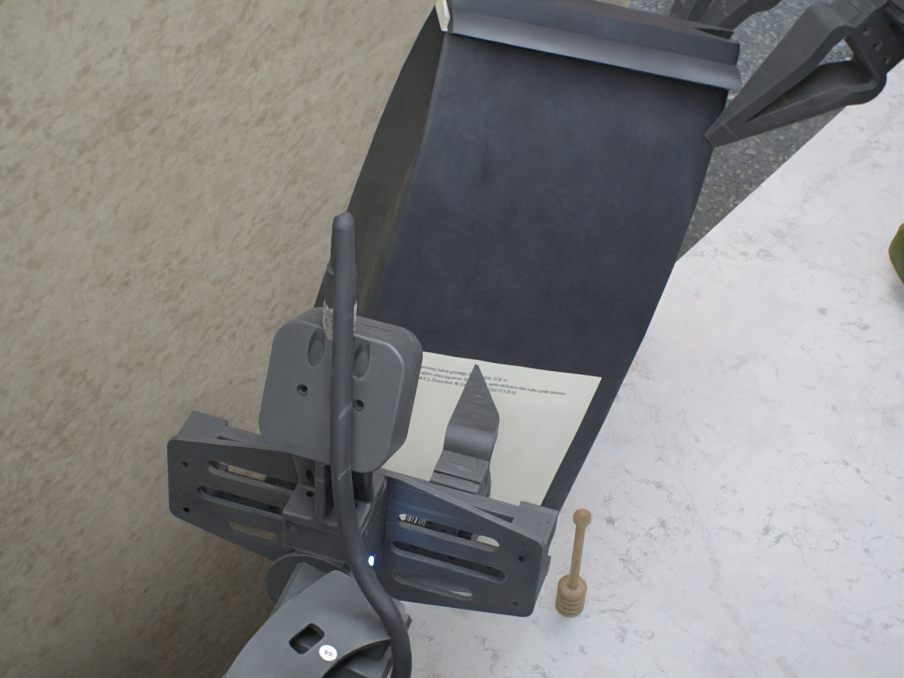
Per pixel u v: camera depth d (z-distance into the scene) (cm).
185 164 95.9
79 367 98.0
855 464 130.9
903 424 133.6
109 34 85.3
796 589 123.4
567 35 74.1
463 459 67.8
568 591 119.5
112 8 84.4
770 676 118.8
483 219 76.8
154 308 100.9
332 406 57.8
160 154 93.6
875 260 144.8
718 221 264.1
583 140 76.2
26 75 82.1
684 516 127.2
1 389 93.3
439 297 78.7
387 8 104.0
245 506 68.1
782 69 74.3
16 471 98.4
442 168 75.2
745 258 144.4
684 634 120.7
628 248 79.0
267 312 111.4
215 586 126.0
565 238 78.1
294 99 101.2
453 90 73.9
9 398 94.3
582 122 75.9
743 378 135.9
